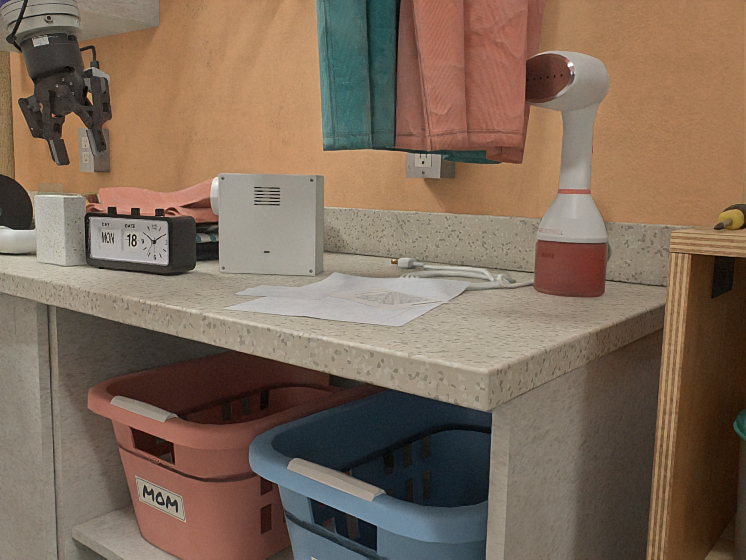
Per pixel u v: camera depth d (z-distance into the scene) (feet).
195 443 3.012
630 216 3.569
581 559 2.567
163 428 3.111
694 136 3.349
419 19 2.464
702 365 2.329
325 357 2.199
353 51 2.591
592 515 2.610
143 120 6.037
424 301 2.861
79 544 3.794
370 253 4.552
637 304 2.919
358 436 3.394
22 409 3.743
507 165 3.965
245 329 2.420
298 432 3.103
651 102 3.456
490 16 2.842
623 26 3.505
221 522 3.242
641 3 3.443
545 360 2.113
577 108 3.020
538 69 2.953
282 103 5.002
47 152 7.079
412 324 2.416
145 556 3.468
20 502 3.919
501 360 1.952
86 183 6.685
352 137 2.647
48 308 3.604
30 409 3.686
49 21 3.150
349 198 4.700
